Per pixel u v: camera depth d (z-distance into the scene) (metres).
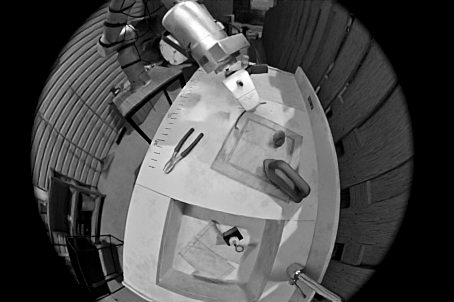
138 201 0.298
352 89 0.259
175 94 1.831
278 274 0.204
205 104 0.448
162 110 1.678
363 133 0.233
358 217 0.167
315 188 0.310
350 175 0.265
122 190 1.165
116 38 0.179
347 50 0.162
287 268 0.208
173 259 0.341
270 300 0.153
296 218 0.277
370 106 0.153
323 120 0.323
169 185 0.323
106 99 1.093
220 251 0.366
